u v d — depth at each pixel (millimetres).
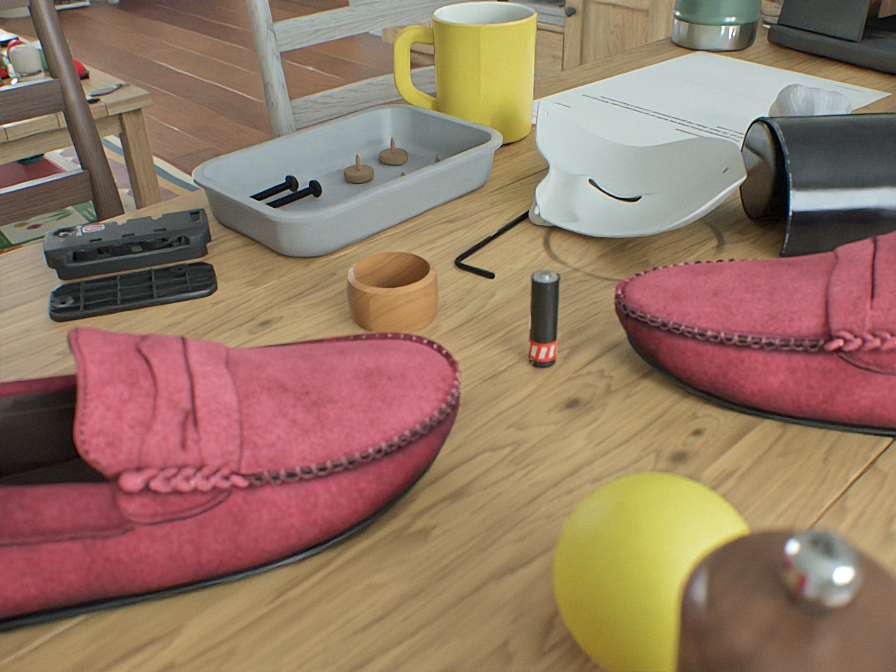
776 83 824
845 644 157
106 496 294
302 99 1191
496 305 490
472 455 382
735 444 384
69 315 485
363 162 671
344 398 340
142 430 299
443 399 358
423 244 557
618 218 575
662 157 626
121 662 295
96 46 4046
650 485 268
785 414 392
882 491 357
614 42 2864
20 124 1823
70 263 520
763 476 366
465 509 354
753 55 910
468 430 396
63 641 303
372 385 350
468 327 471
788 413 388
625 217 577
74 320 487
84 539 296
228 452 308
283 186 615
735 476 366
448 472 373
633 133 718
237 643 301
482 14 714
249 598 317
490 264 532
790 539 163
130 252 531
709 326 391
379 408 342
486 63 659
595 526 263
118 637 304
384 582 322
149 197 2110
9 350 463
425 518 350
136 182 2082
